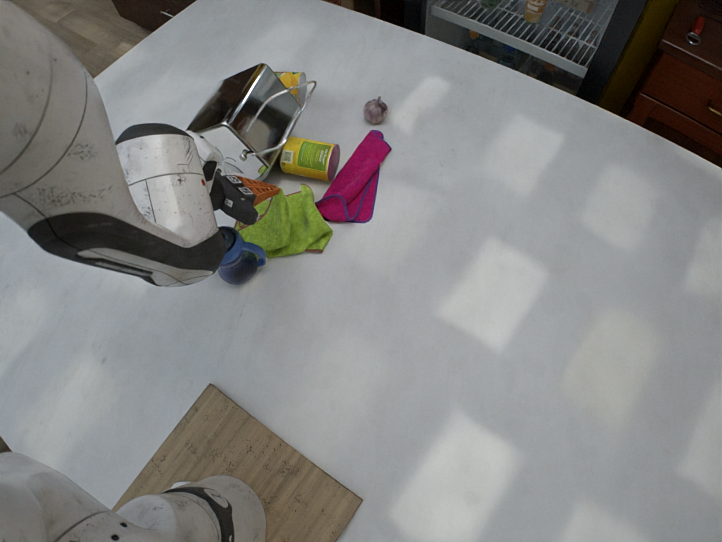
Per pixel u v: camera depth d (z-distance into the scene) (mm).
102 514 290
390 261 768
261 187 686
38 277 791
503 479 597
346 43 1058
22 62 174
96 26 2607
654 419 618
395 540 568
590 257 752
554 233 778
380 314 724
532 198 816
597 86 964
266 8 1155
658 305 703
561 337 689
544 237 775
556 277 738
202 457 618
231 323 729
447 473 606
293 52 1052
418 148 885
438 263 762
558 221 790
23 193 222
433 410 648
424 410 649
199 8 1181
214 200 590
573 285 729
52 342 727
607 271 738
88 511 283
